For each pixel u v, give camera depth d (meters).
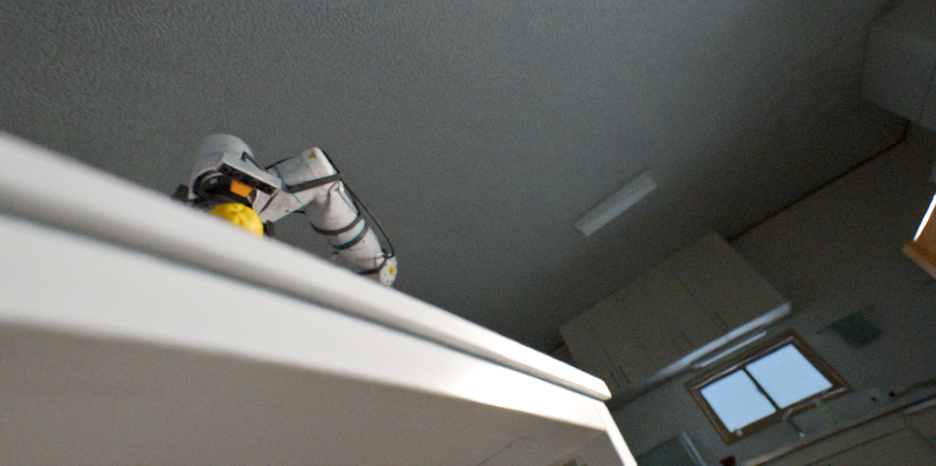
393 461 0.432
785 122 3.007
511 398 0.333
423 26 1.761
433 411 0.280
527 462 0.504
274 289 0.209
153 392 0.173
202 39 1.571
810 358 3.390
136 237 0.167
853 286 3.381
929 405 2.486
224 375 0.180
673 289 3.724
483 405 0.302
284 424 0.305
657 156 2.827
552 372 0.413
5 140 0.151
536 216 2.863
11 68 1.497
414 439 0.410
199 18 1.528
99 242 0.161
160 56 1.573
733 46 2.380
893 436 2.527
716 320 3.441
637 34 2.122
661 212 3.321
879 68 2.747
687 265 3.745
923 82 2.573
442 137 2.167
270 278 0.203
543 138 2.392
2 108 1.565
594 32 2.035
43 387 0.153
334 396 0.223
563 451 0.485
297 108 1.835
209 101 1.717
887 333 3.178
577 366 4.285
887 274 3.313
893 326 3.178
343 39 1.702
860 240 3.484
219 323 0.175
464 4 1.754
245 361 0.178
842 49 2.678
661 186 3.079
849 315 3.263
